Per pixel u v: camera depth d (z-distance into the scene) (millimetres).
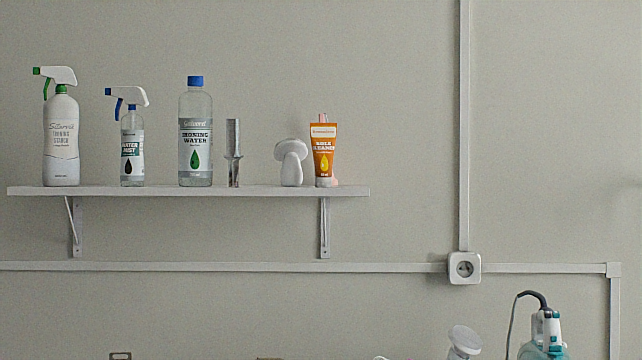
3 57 2820
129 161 2603
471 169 2790
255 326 2814
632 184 2779
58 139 2621
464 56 2773
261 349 2815
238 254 2812
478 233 2793
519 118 2784
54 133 2619
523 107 2783
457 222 2794
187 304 2818
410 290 2801
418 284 2800
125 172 2604
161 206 2815
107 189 2579
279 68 2800
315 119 2800
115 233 2820
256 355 2816
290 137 2802
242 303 2814
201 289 2817
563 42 2777
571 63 2778
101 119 2816
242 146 2806
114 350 2826
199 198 2812
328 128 2618
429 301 2800
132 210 2818
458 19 2784
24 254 2828
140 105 2612
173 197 2814
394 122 2794
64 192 2582
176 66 2807
